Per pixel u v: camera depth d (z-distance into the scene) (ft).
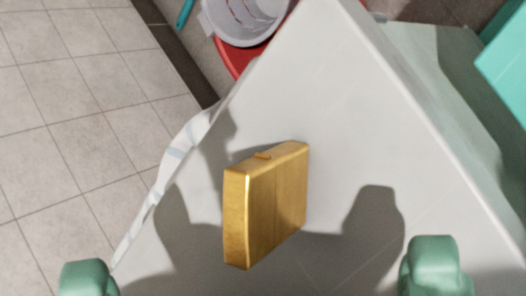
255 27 3.193
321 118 0.740
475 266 0.643
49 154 2.768
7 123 2.670
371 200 0.718
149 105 3.662
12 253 2.246
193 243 0.941
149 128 3.511
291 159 0.707
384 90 0.676
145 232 1.017
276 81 0.772
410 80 0.703
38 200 2.536
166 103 3.814
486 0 2.977
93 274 0.426
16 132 2.683
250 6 3.348
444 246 0.414
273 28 2.874
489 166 1.004
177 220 0.954
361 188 0.723
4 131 2.624
